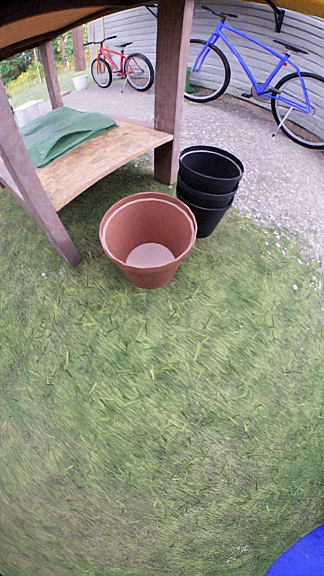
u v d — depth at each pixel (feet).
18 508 0.682
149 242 1.938
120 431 1.255
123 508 0.944
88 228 1.996
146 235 1.858
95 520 0.837
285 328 1.688
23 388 1.288
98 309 1.653
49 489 0.911
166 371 1.488
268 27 1.667
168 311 1.691
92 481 1.034
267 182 2.623
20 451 1.023
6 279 1.691
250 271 1.910
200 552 0.707
